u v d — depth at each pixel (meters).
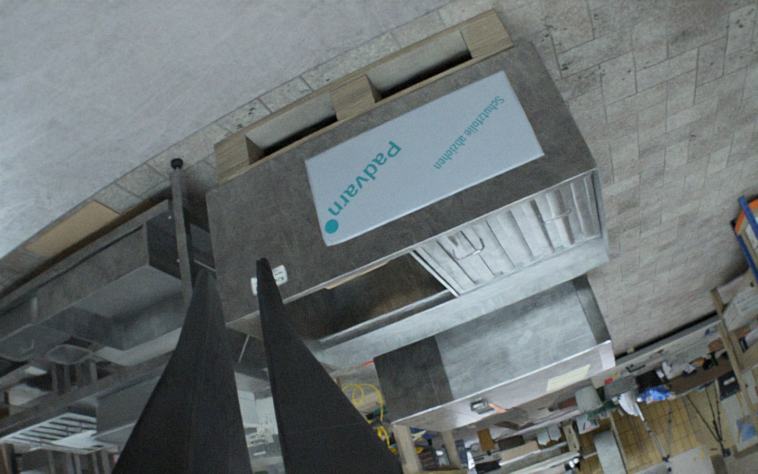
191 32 0.222
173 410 0.125
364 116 1.425
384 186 1.339
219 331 0.159
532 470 10.467
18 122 0.227
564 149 1.221
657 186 2.621
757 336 10.155
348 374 3.867
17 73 0.205
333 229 1.348
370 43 1.428
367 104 1.447
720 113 2.174
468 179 1.274
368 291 1.964
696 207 3.007
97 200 1.634
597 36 1.604
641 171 2.440
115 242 1.564
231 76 0.251
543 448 11.808
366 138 1.400
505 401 2.105
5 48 0.192
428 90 1.387
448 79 1.378
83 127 0.246
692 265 3.991
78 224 1.695
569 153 1.214
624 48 1.679
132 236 1.535
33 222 0.291
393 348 1.869
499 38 1.382
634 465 11.012
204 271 0.161
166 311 1.921
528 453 10.062
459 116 1.333
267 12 0.226
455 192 1.274
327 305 1.998
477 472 9.326
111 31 0.207
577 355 1.752
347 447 0.115
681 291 4.570
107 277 1.525
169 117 0.260
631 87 1.871
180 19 0.214
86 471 2.699
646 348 5.958
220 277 1.416
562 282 1.755
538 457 10.755
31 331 1.650
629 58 1.729
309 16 0.234
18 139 0.236
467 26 1.428
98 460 2.206
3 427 1.504
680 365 7.050
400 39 1.442
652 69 1.807
